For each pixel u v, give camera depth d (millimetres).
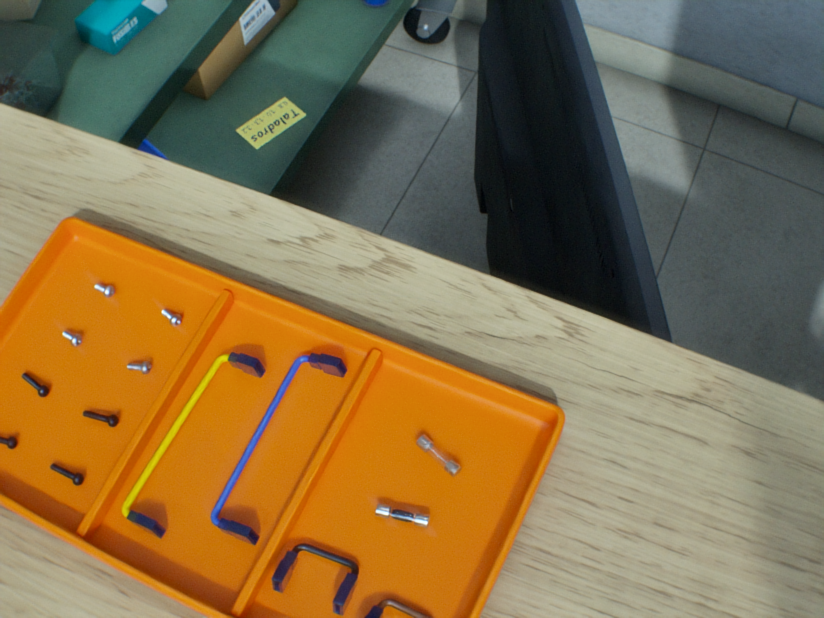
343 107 1652
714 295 1455
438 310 433
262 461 397
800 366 1392
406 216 1537
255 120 1433
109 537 381
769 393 409
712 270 1477
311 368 417
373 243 451
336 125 1633
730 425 402
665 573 372
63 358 422
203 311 432
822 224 1516
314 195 1562
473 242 1511
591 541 380
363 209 1546
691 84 1636
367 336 409
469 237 1515
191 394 412
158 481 393
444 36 1688
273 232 456
